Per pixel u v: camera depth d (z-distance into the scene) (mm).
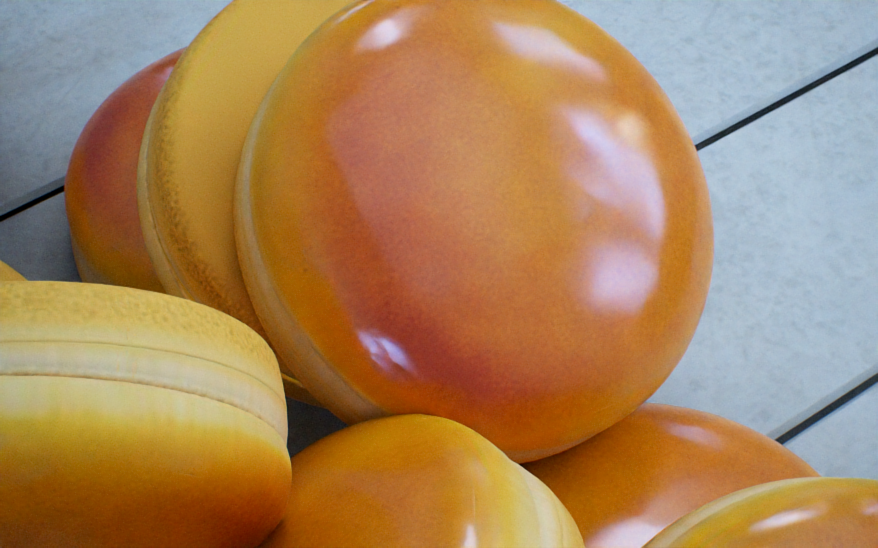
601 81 416
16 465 316
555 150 404
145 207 433
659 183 413
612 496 411
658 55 573
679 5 589
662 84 564
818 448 472
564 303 395
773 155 544
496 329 389
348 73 398
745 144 547
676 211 413
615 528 405
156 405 326
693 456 420
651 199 410
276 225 390
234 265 416
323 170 389
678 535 365
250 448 341
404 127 394
